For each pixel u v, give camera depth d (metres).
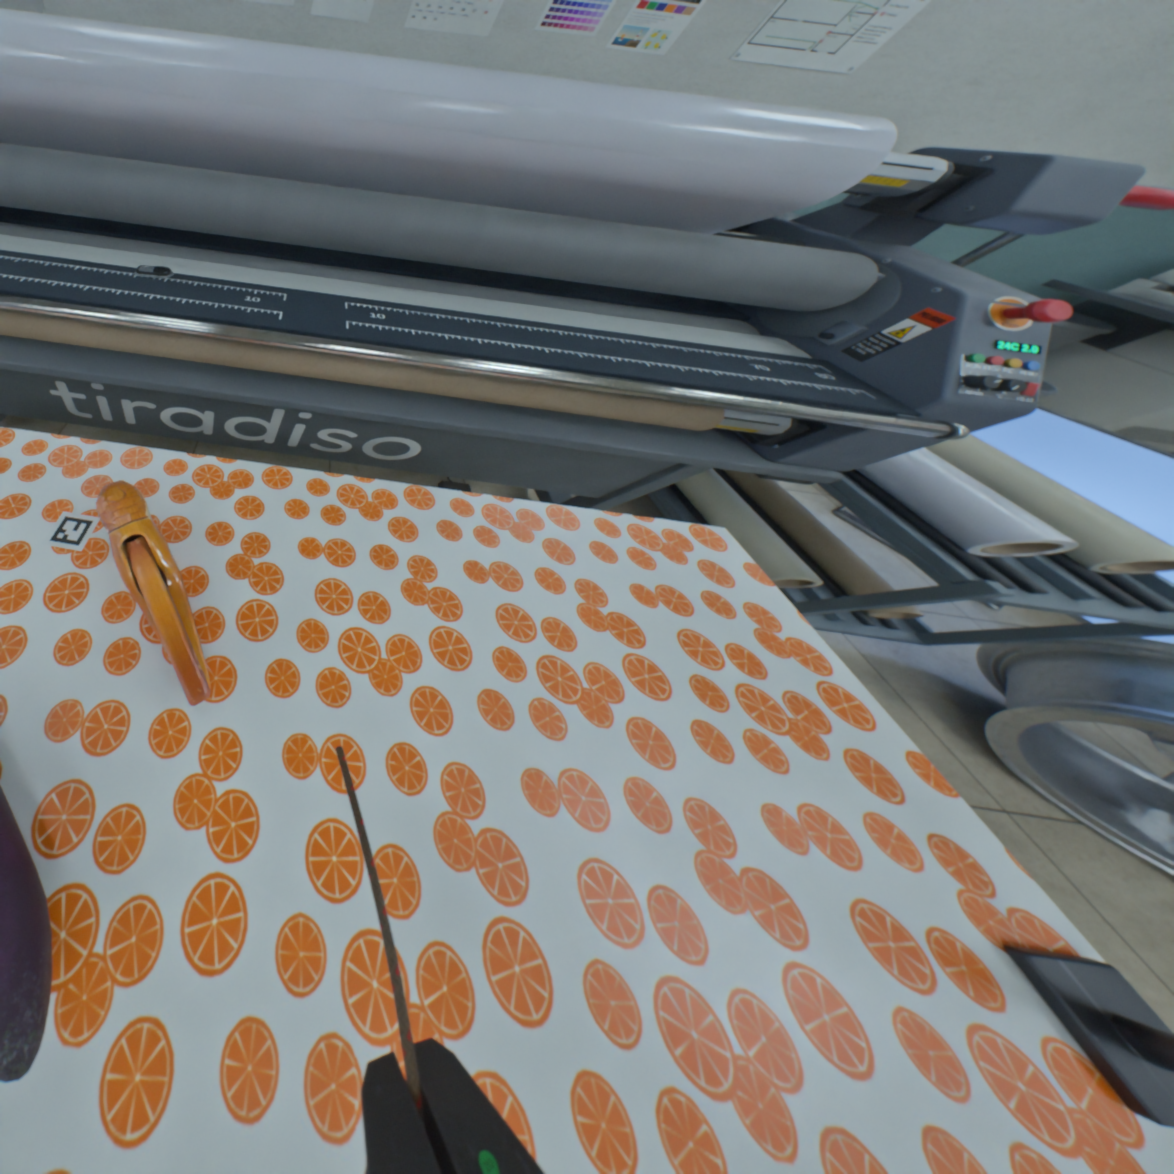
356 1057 0.217
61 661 0.343
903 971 0.257
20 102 0.600
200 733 0.315
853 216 0.687
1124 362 1.697
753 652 0.406
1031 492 0.783
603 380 0.544
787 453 0.689
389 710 0.339
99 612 0.376
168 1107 0.201
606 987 0.242
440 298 0.705
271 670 0.353
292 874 0.264
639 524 0.521
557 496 1.161
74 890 0.251
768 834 0.302
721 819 0.306
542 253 0.625
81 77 0.552
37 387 0.918
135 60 0.535
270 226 0.645
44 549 0.418
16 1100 0.199
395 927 0.251
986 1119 0.220
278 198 0.620
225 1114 0.201
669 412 0.654
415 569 0.441
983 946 0.269
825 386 0.593
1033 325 0.545
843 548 1.026
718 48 1.380
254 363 0.674
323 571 0.429
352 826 0.284
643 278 0.641
